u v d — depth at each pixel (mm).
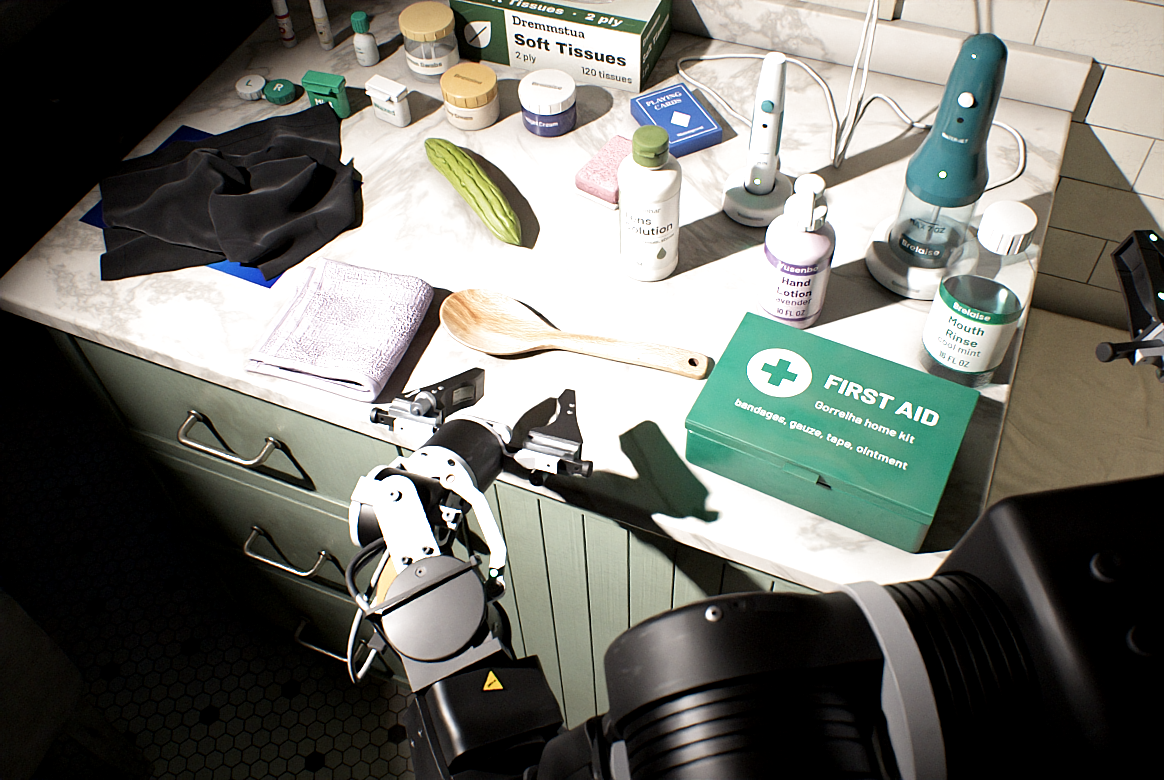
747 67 1234
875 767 409
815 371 872
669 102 1168
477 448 746
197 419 1126
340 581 1351
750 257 1043
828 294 1009
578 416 927
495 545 660
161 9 1644
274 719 1649
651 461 896
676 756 399
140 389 1148
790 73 1225
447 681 605
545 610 1166
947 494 868
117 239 1080
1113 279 1326
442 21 1192
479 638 625
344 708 1657
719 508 865
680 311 1002
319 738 1629
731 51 1255
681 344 976
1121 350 682
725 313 998
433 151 1116
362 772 1595
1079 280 1347
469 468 729
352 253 1063
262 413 1075
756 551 841
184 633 1744
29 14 1466
